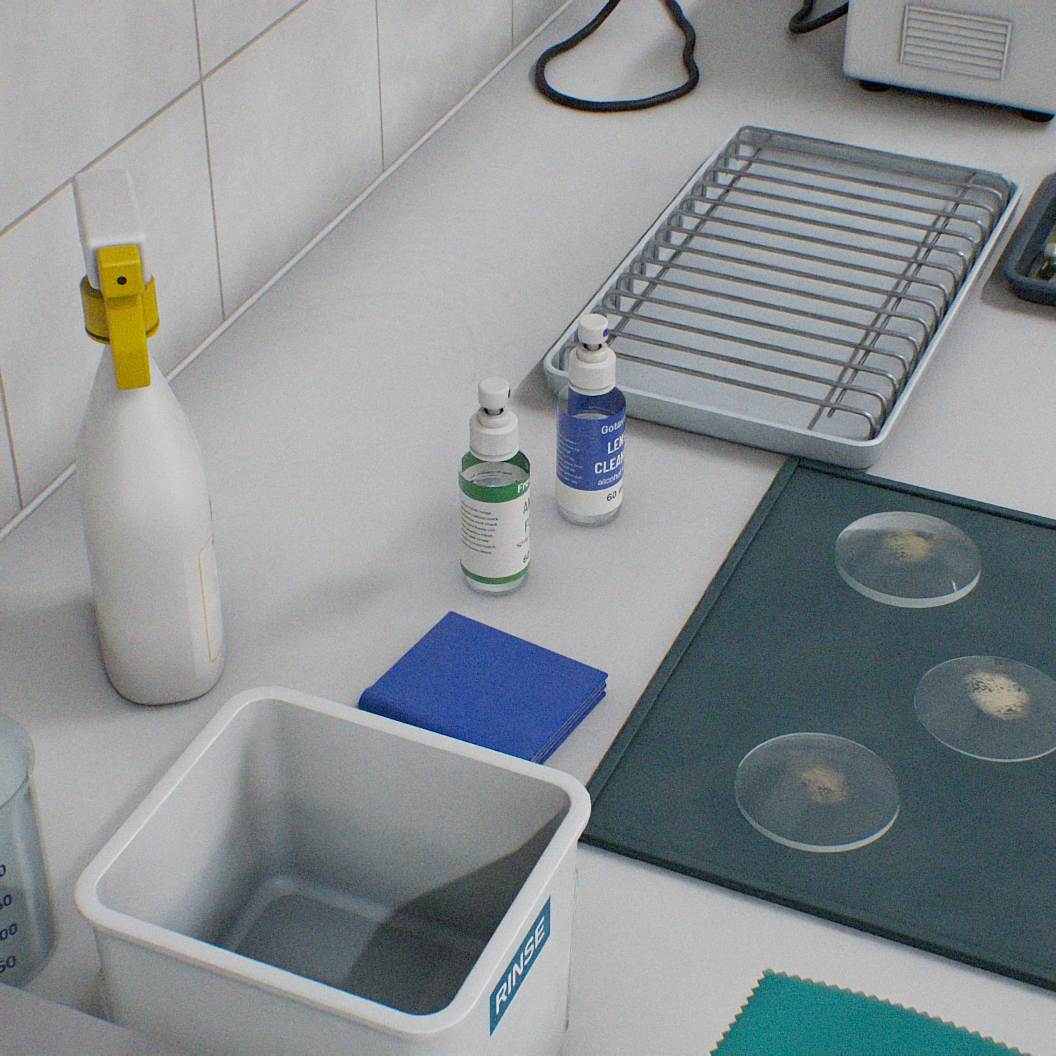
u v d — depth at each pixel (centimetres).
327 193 133.1
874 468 113.8
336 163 133.2
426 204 136.8
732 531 109.4
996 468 113.8
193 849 78.9
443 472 113.5
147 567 93.8
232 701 80.1
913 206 130.1
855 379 119.9
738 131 139.0
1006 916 88.0
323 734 80.3
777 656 101.0
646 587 105.8
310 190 130.9
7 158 101.8
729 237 132.7
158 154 114.0
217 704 98.9
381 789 80.6
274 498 111.6
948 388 120.0
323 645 102.2
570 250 132.2
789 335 123.6
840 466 113.3
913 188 137.3
